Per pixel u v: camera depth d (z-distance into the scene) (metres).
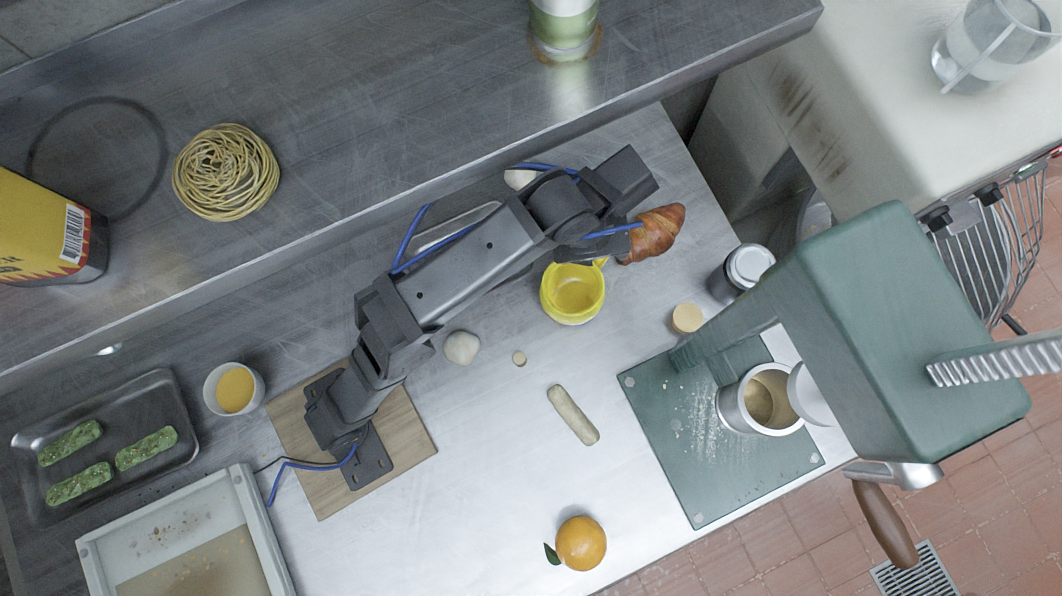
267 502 1.031
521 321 1.092
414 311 0.660
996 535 1.844
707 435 1.030
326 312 1.100
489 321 1.092
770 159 1.177
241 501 0.994
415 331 0.651
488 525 1.018
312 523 1.023
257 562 0.989
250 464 1.045
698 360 0.883
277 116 0.612
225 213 0.559
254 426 1.059
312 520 1.024
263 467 1.044
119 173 0.601
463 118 0.608
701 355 0.853
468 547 1.011
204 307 1.106
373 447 1.023
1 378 0.564
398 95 0.615
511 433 1.050
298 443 1.036
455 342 1.045
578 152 1.160
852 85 0.869
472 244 0.658
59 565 1.015
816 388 0.591
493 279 0.657
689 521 1.005
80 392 1.076
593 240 0.756
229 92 0.619
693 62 0.618
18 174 0.491
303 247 0.596
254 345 1.090
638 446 1.042
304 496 1.033
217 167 0.566
